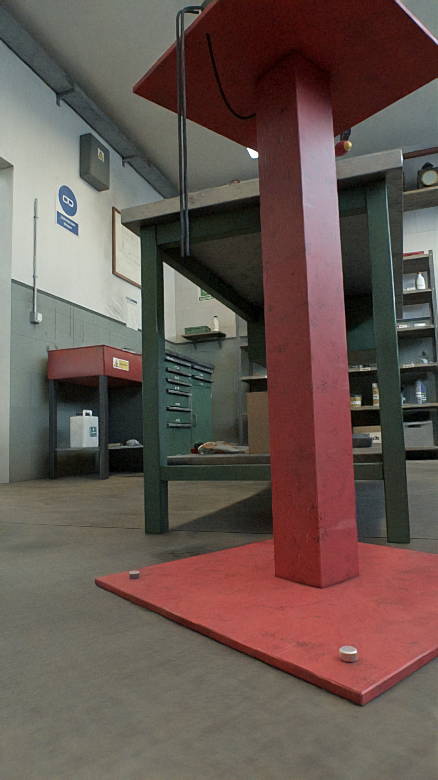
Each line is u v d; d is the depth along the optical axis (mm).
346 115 1013
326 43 821
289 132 835
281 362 829
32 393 3447
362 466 1137
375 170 1136
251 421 1443
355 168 1153
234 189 1257
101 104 4253
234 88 925
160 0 3237
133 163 4933
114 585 798
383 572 823
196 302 5700
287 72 843
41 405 3527
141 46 3626
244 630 594
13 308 3323
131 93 4130
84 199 4184
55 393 3468
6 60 3380
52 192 3785
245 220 1289
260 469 1221
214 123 1028
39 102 3693
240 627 604
